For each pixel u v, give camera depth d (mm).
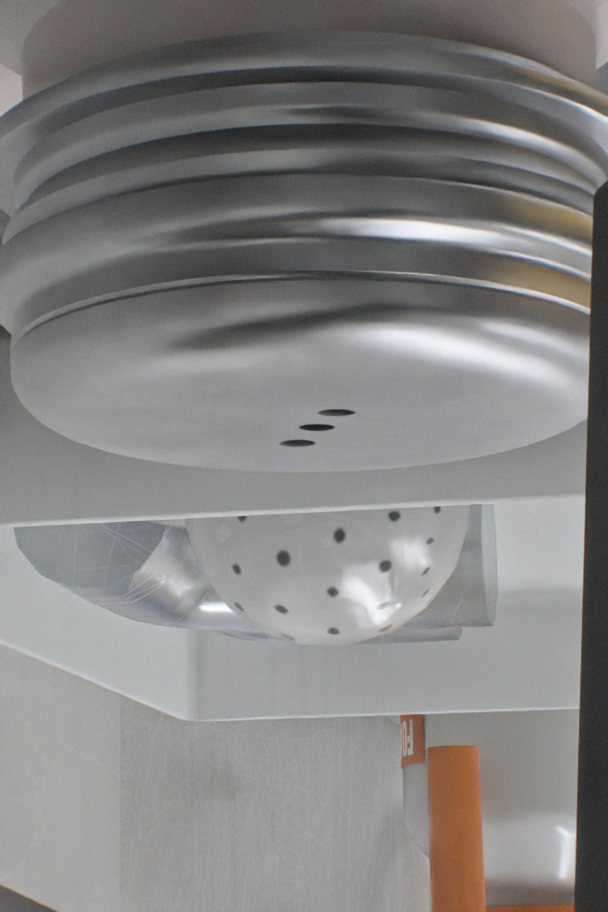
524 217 140
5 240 152
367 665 925
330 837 1771
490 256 140
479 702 914
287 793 1618
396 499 526
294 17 140
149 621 687
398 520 543
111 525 631
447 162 139
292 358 139
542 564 858
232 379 142
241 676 933
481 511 688
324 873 1740
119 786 1195
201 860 1361
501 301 140
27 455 544
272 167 138
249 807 1496
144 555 628
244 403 147
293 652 931
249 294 137
